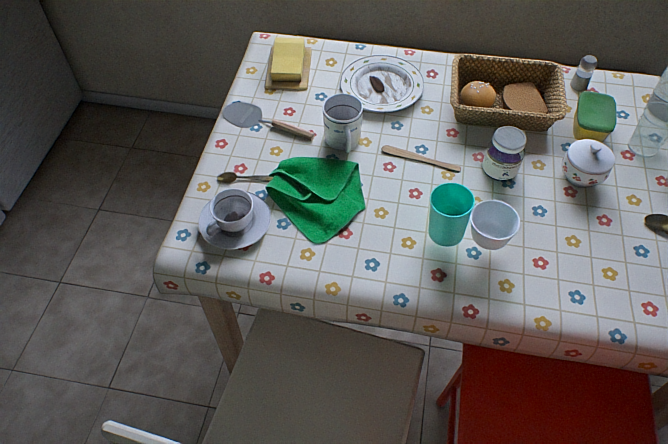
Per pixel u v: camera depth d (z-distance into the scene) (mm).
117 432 756
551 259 1059
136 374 1711
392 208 1130
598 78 1335
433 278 1035
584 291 1020
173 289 1086
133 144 2250
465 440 1156
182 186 2124
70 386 1692
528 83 1297
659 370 982
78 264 1934
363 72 1350
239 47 2018
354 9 1811
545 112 1243
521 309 994
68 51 2190
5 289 1881
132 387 1688
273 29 1930
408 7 1770
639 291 1020
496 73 1310
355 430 1168
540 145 1224
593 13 1676
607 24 1695
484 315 989
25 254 1957
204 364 1726
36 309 1838
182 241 1086
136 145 2246
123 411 1648
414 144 1228
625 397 1204
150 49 2104
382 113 1283
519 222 1003
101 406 1657
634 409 1189
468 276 1039
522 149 1103
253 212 1110
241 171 1188
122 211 2060
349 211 1110
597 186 1158
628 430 1165
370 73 1355
